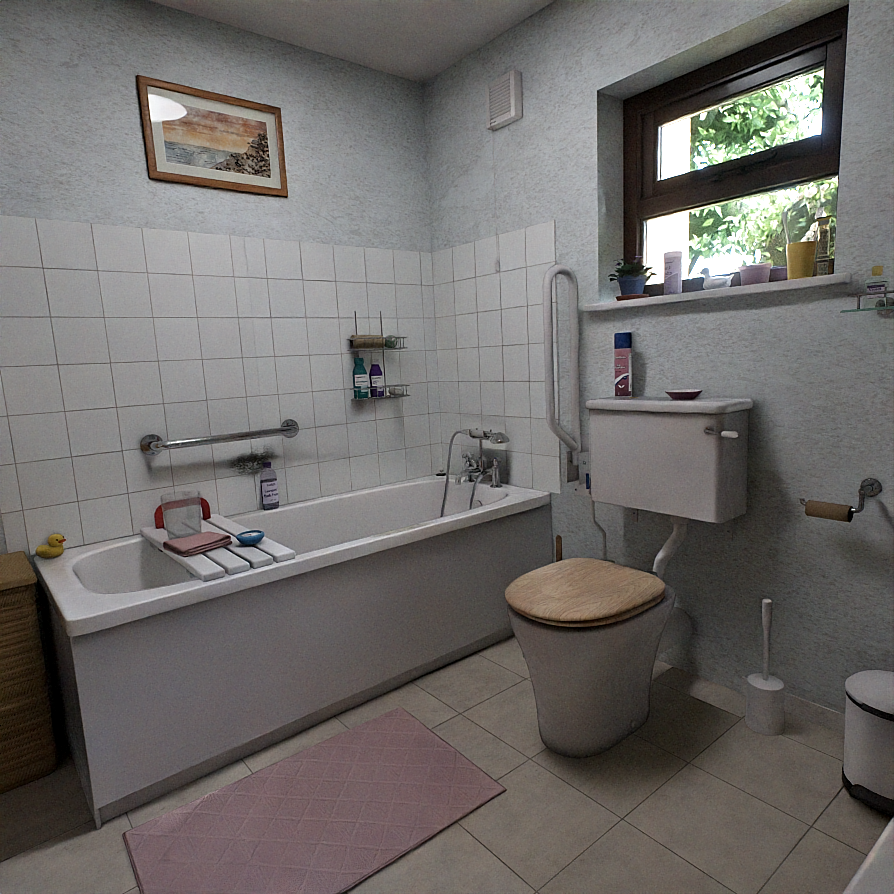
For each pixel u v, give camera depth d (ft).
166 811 5.216
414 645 6.934
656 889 4.236
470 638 7.478
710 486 5.816
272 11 7.096
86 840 4.953
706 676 6.803
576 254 7.383
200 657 5.418
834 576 5.658
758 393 5.956
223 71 7.339
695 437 5.866
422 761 5.627
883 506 5.286
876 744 4.784
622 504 6.619
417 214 9.248
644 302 6.640
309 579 6.025
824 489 5.621
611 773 5.386
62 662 5.522
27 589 5.527
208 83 7.245
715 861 4.440
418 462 9.632
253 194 7.679
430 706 6.543
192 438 7.201
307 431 8.388
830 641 5.762
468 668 7.291
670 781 5.257
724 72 6.287
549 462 8.137
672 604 5.751
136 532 7.141
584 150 7.107
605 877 4.346
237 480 7.834
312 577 6.044
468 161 8.589
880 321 5.125
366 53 8.145
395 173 8.945
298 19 7.280
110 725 5.010
